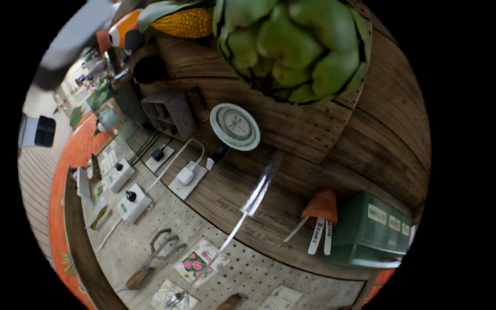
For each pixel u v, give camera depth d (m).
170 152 0.407
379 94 0.052
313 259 0.157
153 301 0.115
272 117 0.161
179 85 0.221
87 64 1.867
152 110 0.271
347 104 0.081
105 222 0.264
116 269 0.160
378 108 0.063
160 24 0.068
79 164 0.598
